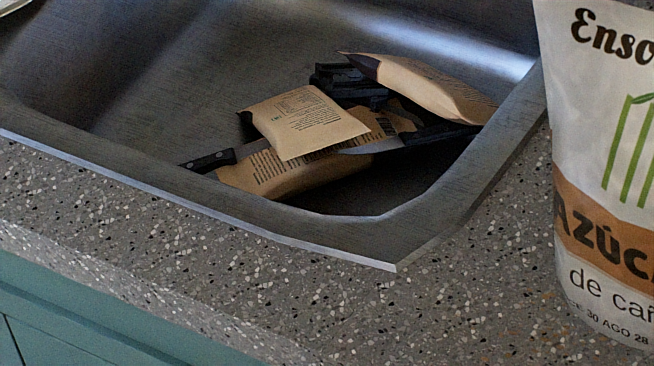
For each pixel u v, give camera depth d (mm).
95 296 1300
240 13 1595
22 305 1370
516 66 1484
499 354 1066
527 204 1156
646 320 1024
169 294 1150
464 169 1182
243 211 1182
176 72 1548
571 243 1029
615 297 1029
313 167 1410
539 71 1244
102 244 1185
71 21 1422
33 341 1407
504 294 1101
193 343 1260
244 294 1133
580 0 938
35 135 1271
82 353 1368
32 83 1397
